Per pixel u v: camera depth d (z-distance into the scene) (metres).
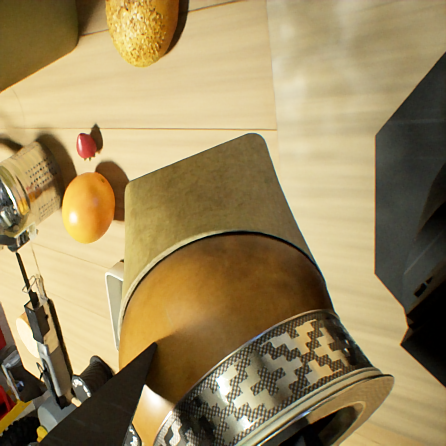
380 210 0.308
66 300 0.771
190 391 0.141
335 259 0.359
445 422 0.349
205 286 0.143
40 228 0.725
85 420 0.117
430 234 0.225
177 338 0.144
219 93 0.382
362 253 0.340
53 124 0.576
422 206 0.287
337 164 0.324
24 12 0.418
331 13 0.284
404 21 0.258
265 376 0.130
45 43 0.445
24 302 0.915
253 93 0.359
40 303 0.817
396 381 0.366
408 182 0.287
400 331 0.344
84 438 0.112
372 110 0.292
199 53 0.379
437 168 0.271
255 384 0.130
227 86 0.374
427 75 0.255
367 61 0.282
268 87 0.348
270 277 0.141
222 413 0.133
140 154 0.485
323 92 0.310
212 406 0.136
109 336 0.715
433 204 0.229
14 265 0.869
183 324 0.143
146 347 0.153
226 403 0.133
